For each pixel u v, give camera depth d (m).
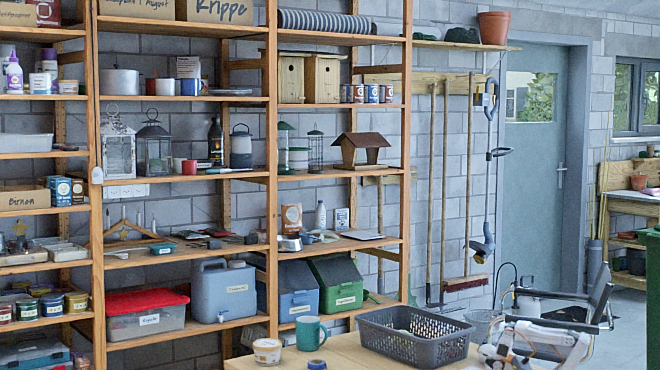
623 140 6.033
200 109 3.846
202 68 3.831
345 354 2.324
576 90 5.798
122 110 3.603
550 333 1.684
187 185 3.841
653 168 6.327
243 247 3.488
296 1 4.129
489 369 1.757
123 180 3.102
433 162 4.776
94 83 2.980
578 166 5.824
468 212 4.848
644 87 6.358
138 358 3.768
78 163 3.501
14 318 2.990
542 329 1.714
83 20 2.974
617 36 5.924
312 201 4.316
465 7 4.903
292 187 4.225
